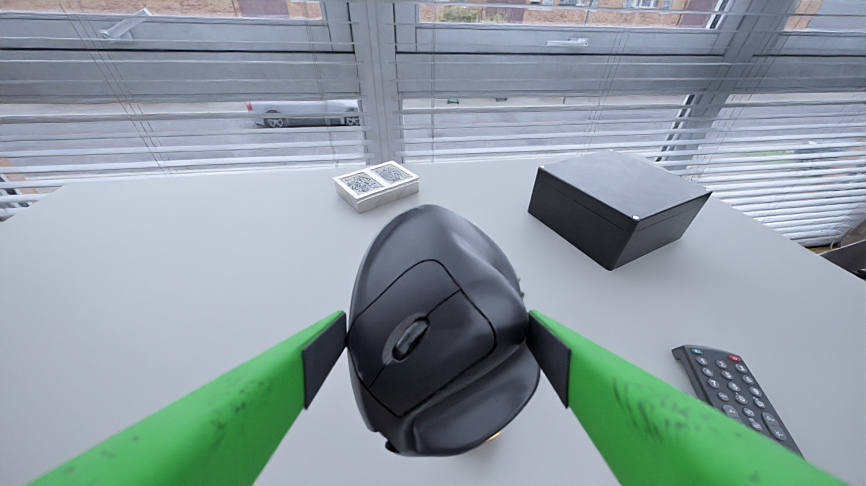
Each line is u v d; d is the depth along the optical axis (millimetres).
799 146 1247
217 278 434
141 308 390
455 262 140
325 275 445
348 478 257
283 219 555
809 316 408
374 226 545
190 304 397
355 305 148
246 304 399
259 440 76
